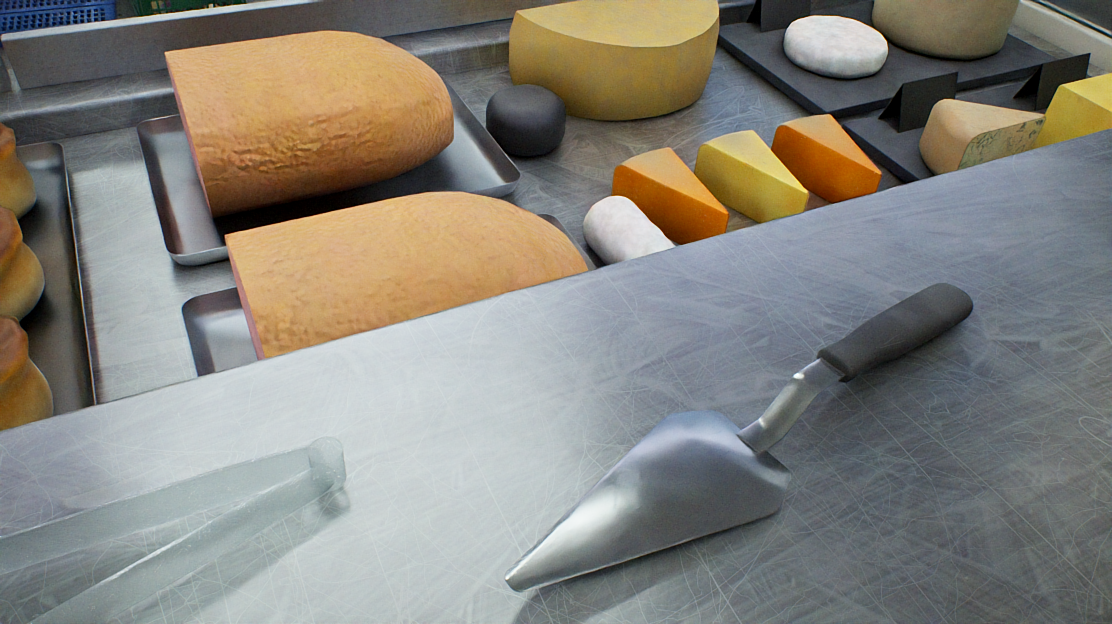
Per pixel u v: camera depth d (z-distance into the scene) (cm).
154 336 61.2
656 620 27.8
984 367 37.5
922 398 35.9
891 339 35.7
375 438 32.7
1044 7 110.2
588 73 84.3
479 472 31.8
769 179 72.8
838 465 33.0
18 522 29.1
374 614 27.4
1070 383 37.1
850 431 34.3
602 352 36.9
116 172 76.1
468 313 38.2
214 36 84.1
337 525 29.7
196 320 61.7
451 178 78.2
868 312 39.9
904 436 34.3
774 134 87.8
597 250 69.7
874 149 84.4
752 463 32.5
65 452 31.4
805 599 28.6
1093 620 28.7
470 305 38.7
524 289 39.7
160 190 73.5
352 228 52.6
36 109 77.6
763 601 28.5
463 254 51.8
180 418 32.9
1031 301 41.2
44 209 71.2
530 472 31.9
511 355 36.4
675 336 37.9
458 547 29.4
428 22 93.2
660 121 88.5
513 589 26.7
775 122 89.7
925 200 47.3
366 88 69.1
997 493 32.4
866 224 45.2
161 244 68.9
